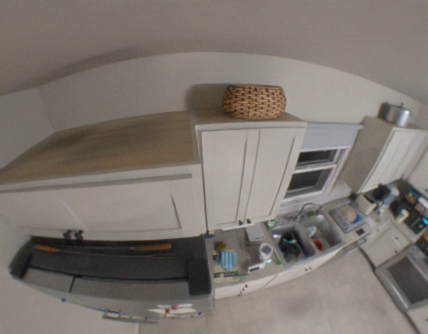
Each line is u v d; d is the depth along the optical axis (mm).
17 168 363
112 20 176
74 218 374
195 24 266
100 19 159
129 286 389
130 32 258
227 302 1500
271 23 240
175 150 412
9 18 60
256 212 964
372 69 424
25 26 88
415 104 989
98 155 409
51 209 340
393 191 1289
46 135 667
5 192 278
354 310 1081
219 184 769
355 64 445
